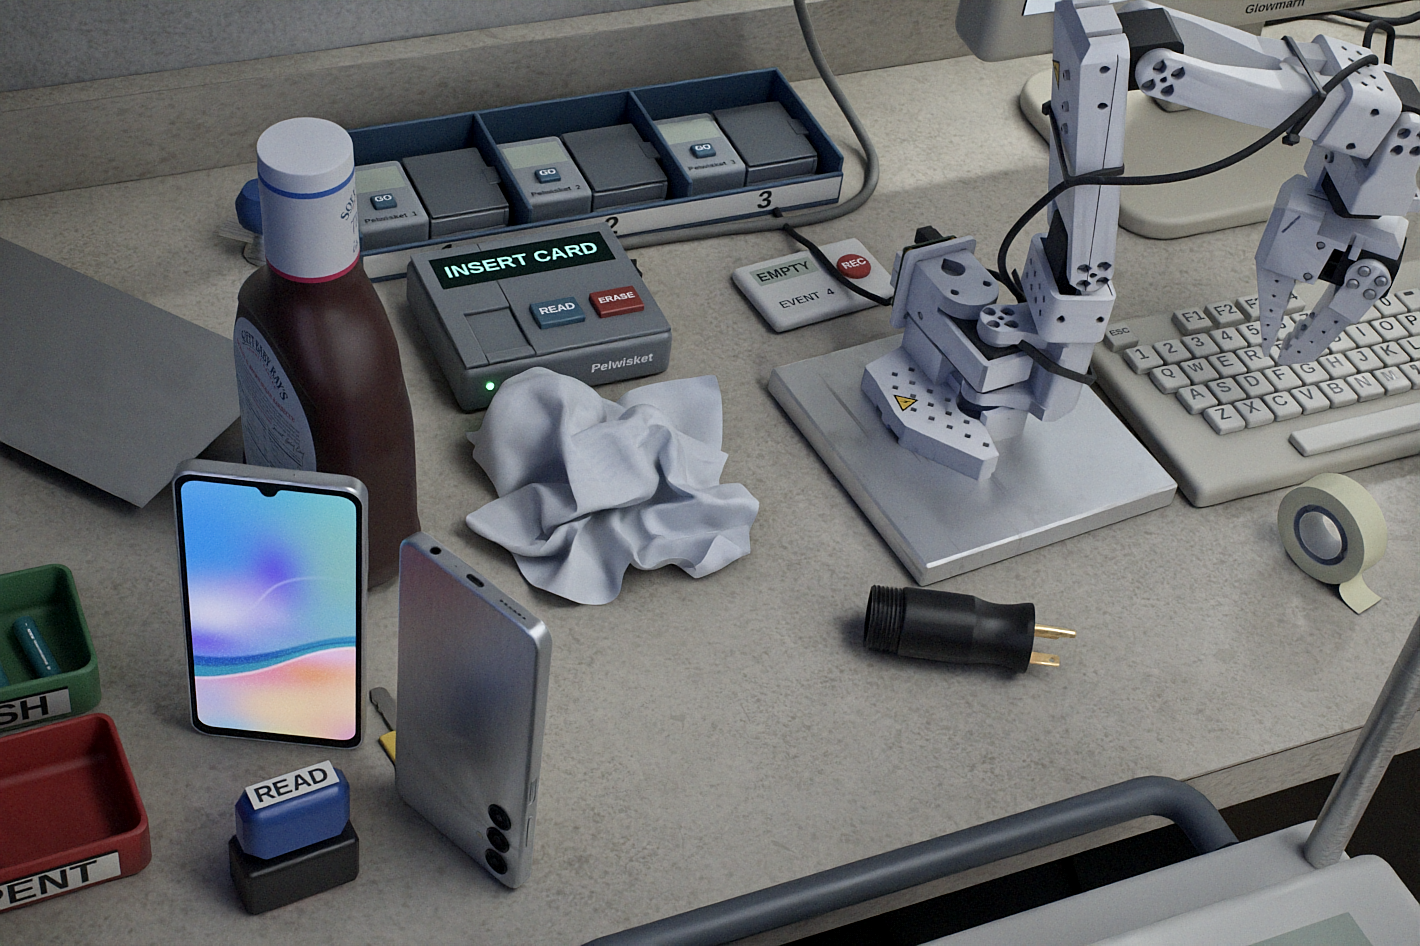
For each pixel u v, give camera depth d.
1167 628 1.114
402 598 0.890
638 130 1.341
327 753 0.993
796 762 1.022
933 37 1.454
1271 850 0.967
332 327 0.965
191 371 1.144
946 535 1.120
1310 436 1.202
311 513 0.891
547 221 1.257
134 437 1.104
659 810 0.993
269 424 1.009
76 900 0.922
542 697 0.863
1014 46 1.281
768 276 1.263
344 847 0.924
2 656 1.007
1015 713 1.060
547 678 0.857
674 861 0.973
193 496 0.887
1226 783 1.064
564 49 1.337
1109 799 0.979
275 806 0.892
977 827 0.961
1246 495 1.188
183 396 1.130
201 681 0.966
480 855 0.953
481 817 0.936
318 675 0.960
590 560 1.080
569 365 1.169
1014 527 1.130
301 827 0.901
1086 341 1.113
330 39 1.289
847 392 1.190
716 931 0.907
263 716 0.981
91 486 1.095
